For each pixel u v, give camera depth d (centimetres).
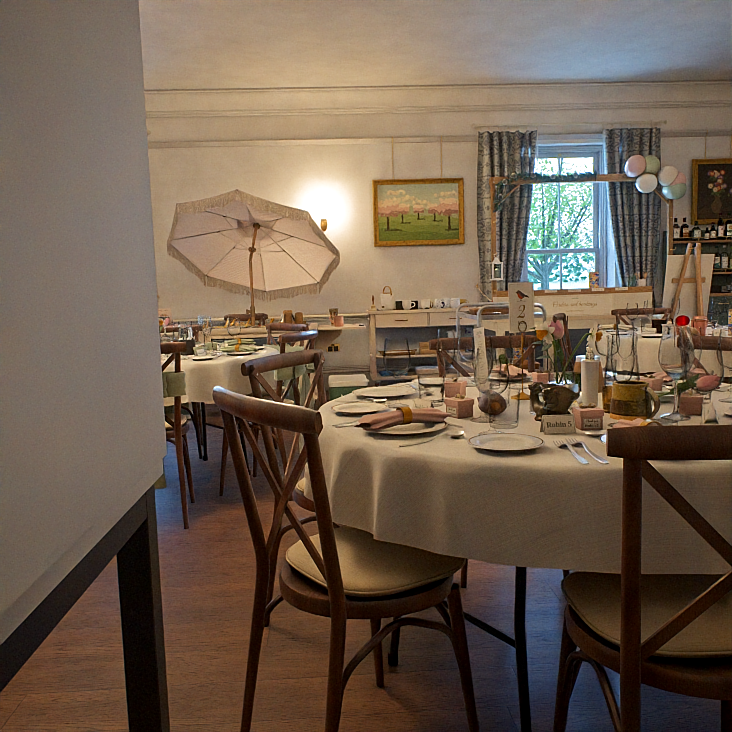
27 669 208.0
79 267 62.0
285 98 726.6
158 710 88.8
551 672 197.5
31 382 51.5
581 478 128.0
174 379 320.1
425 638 218.9
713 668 116.2
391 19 542.1
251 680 167.5
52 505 54.4
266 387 224.3
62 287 58.0
